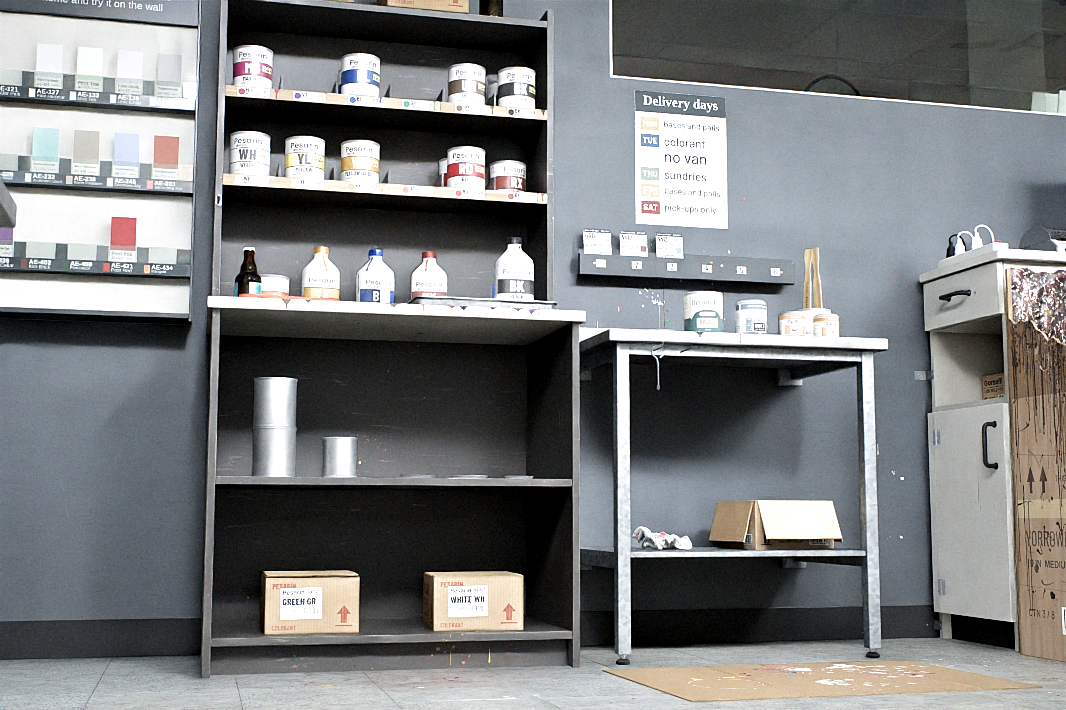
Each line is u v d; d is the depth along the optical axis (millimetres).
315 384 3732
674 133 4118
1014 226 4382
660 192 4084
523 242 3928
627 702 2720
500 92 3763
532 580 3745
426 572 3521
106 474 3597
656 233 4029
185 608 3608
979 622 3964
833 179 4237
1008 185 4393
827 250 4204
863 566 3606
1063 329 3775
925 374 4238
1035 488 3604
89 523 3572
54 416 3581
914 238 4285
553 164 3730
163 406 3653
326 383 3740
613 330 3449
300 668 3210
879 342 3633
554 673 3207
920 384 4232
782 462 4086
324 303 3252
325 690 2896
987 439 3867
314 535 3685
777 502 3649
